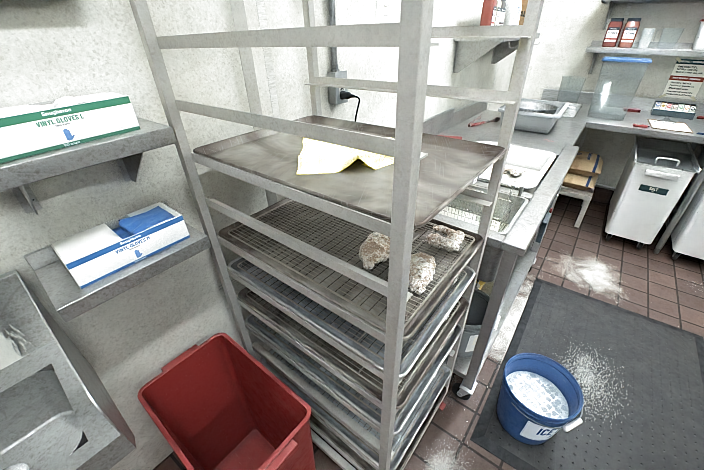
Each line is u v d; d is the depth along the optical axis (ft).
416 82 1.073
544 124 6.458
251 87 2.887
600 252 7.890
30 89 1.932
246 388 3.872
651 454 4.058
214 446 3.997
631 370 5.103
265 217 3.317
